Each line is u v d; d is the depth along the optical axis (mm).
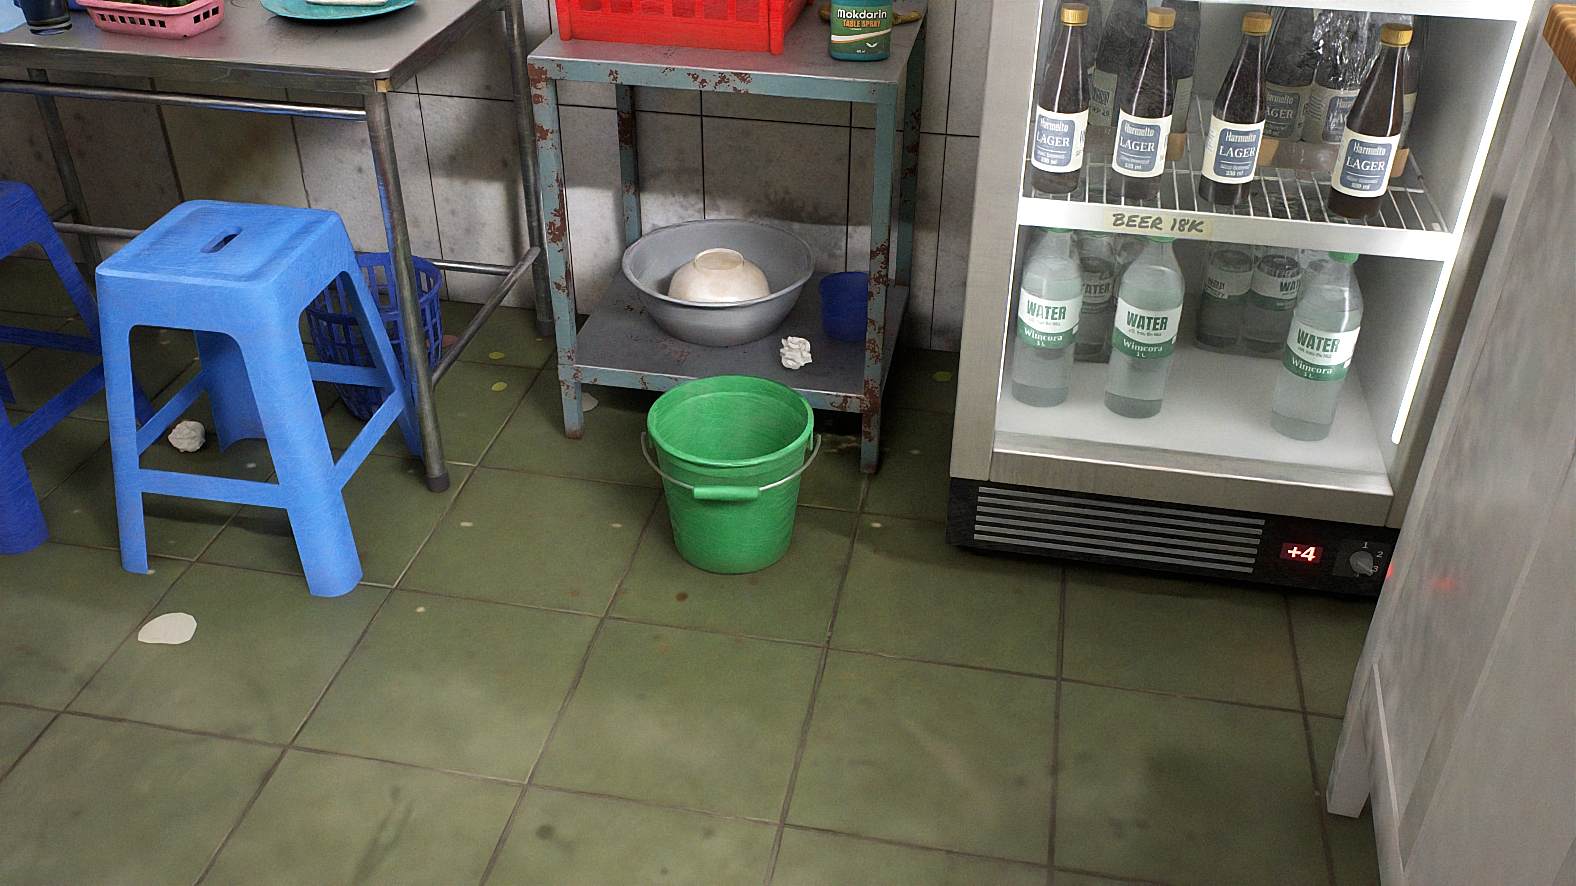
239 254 1747
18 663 1755
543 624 1824
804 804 1571
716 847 1519
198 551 1948
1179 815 1561
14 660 1760
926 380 2351
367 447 1918
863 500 2065
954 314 2388
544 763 1620
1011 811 1565
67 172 2479
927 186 2269
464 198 2449
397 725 1669
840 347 2162
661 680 1737
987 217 1602
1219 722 1683
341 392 2193
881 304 1953
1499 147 1460
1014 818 1556
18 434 1913
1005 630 1820
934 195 2275
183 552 1946
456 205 2460
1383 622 1399
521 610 1847
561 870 1491
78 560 1929
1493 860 988
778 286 2278
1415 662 1277
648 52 1862
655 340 2176
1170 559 1845
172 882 1475
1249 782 1603
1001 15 1473
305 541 1832
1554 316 1034
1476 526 1151
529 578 1904
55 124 2431
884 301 1949
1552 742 909
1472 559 1148
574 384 2132
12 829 1533
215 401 2097
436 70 2324
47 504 2038
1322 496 1720
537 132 1909
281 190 2512
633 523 2009
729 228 2306
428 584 1891
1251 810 1568
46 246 1949
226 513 2023
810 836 1532
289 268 1731
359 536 1979
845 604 1862
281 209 1862
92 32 1790
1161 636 1813
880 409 2067
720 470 1784
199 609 1844
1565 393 971
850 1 1791
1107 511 1825
